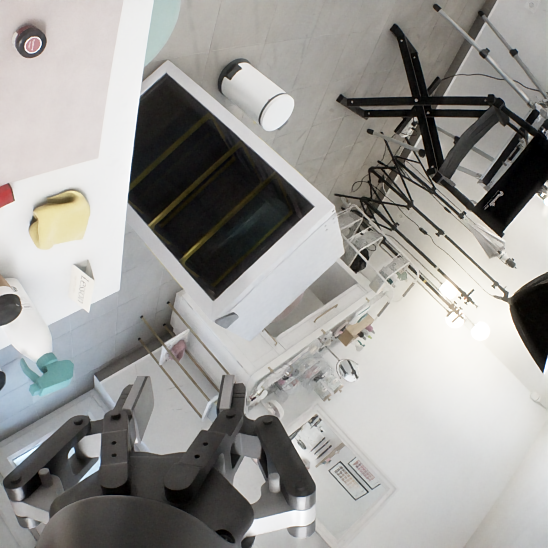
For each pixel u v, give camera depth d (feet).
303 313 13.072
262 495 0.650
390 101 8.702
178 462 0.659
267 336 10.128
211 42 5.892
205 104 5.281
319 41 7.341
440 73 11.394
